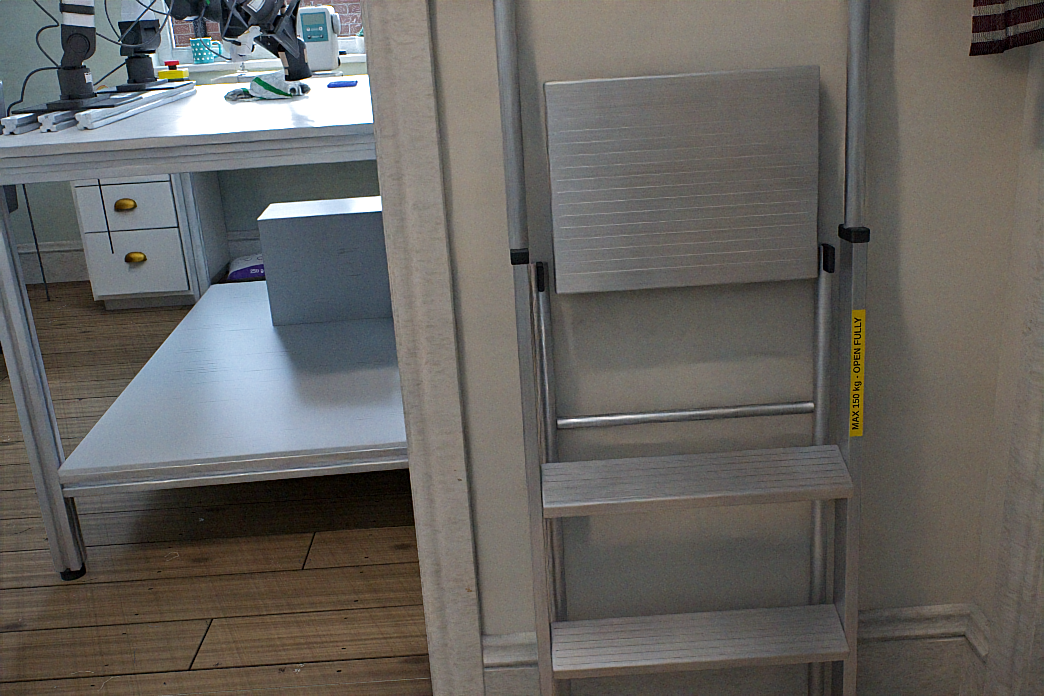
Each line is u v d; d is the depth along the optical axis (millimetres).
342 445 1916
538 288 1217
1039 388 1189
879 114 1204
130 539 2102
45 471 1895
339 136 1729
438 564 1374
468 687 1430
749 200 1195
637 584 1404
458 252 1244
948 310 1286
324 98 2254
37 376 1834
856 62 1142
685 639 1308
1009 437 1296
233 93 2348
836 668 1354
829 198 1235
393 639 1715
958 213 1246
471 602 1386
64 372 3151
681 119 1170
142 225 3660
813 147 1182
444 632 1410
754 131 1176
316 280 2648
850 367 1220
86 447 1979
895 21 1170
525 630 1424
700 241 1205
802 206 1198
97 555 2047
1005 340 1290
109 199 3626
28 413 1850
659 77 1159
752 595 1415
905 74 1190
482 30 1161
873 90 1195
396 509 2159
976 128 1212
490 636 1420
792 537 1387
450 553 1360
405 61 1152
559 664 1288
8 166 1704
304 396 2174
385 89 1169
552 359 1267
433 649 1421
